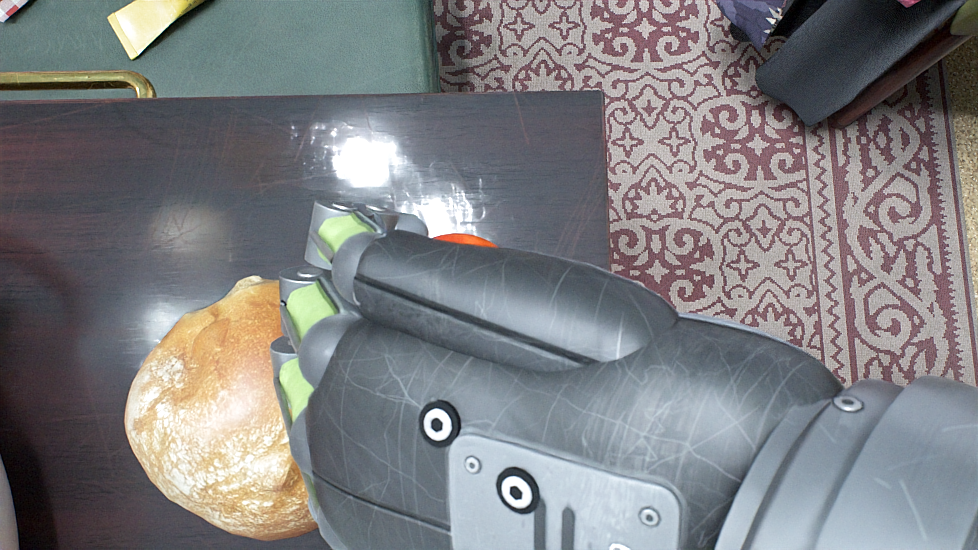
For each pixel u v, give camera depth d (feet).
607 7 3.045
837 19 2.155
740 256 2.866
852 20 2.137
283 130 0.931
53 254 0.908
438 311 0.358
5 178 0.925
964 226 2.887
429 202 0.913
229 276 0.901
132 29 1.551
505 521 0.338
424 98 0.936
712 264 2.862
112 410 0.876
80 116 0.938
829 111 2.520
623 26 3.030
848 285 2.842
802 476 0.247
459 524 0.354
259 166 0.924
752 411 0.287
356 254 0.392
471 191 0.915
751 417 0.287
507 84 2.995
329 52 1.566
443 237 0.784
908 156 2.924
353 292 0.389
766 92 2.695
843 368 2.789
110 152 0.929
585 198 0.912
